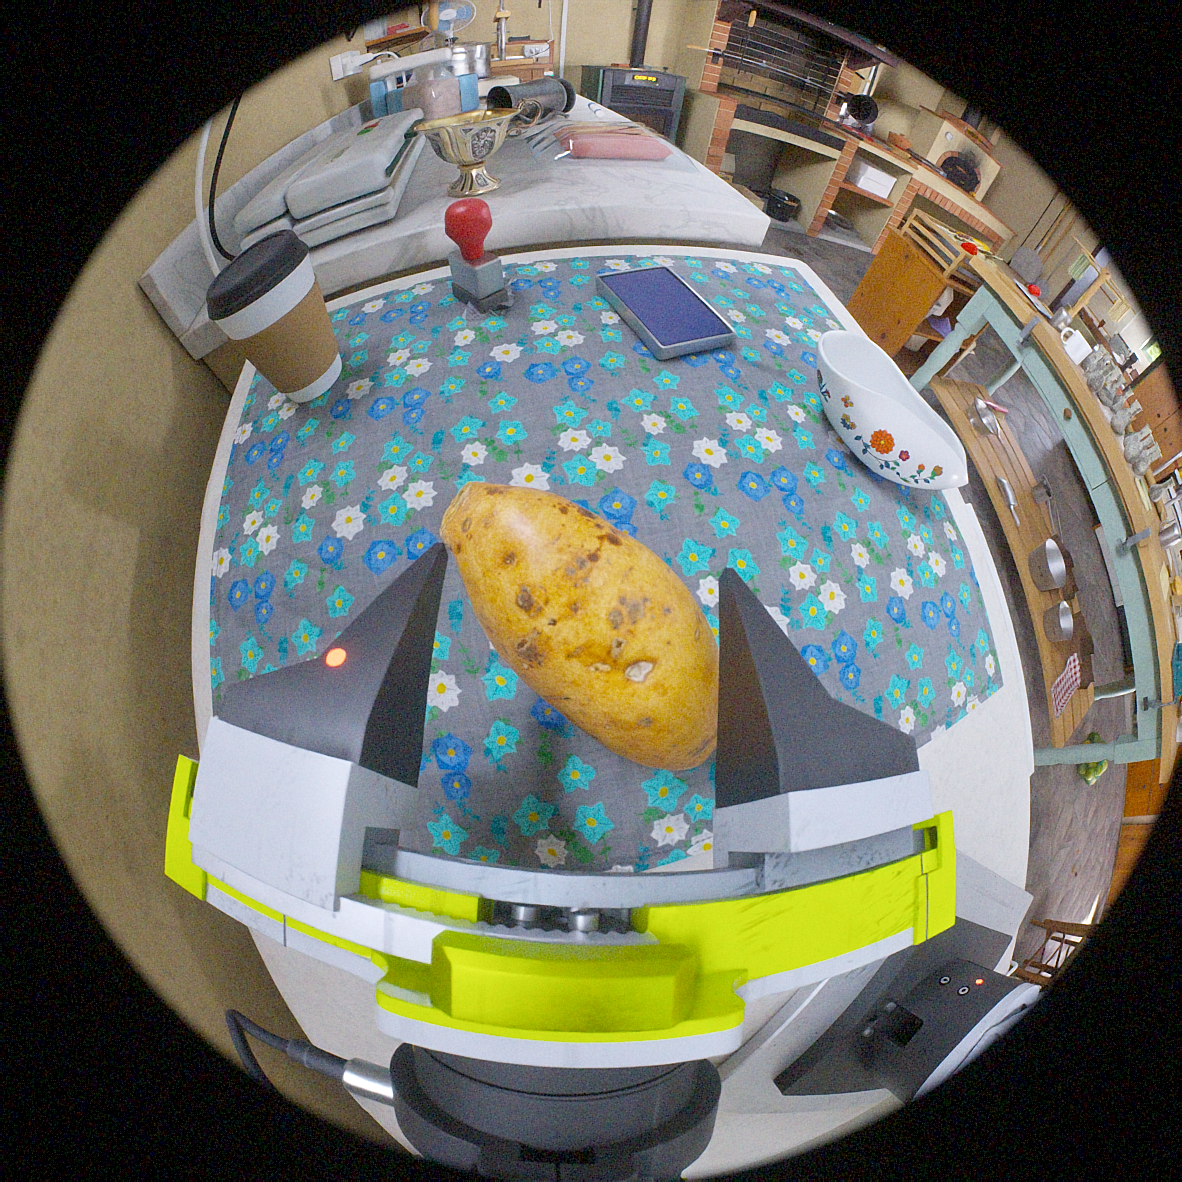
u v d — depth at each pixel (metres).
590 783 0.163
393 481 0.197
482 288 0.216
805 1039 0.106
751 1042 0.115
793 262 0.299
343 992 0.114
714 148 1.291
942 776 0.169
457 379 0.219
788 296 0.273
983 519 1.280
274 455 0.199
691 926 0.057
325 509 0.189
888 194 1.479
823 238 1.894
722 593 0.110
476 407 0.213
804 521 0.206
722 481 0.209
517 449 0.206
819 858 0.063
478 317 0.233
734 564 0.196
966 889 0.133
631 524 0.198
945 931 0.113
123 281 0.101
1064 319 0.567
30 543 0.067
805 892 0.060
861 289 1.273
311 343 0.173
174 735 0.195
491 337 0.231
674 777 0.165
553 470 0.203
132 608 0.175
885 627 0.192
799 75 0.894
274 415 0.207
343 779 0.056
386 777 0.072
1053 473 1.507
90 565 0.131
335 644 0.076
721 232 0.297
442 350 0.226
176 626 0.228
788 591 0.193
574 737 0.168
